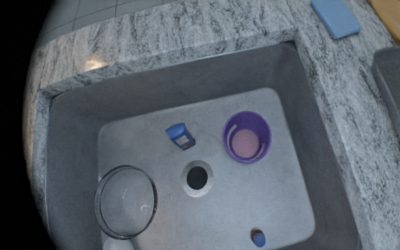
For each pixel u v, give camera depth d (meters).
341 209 0.294
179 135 0.357
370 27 0.332
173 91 0.423
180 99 0.462
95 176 0.422
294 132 0.444
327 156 0.315
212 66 0.375
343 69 0.300
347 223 0.281
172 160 0.450
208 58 0.351
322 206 0.363
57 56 0.310
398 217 0.228
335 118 0.274
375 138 0.264
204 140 0.465
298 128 0.417
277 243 0.395
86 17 1.533
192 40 0.315
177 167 0.445
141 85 0.374
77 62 0.304
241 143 0.456
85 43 0.317
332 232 0.327
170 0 1.569
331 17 0.318
